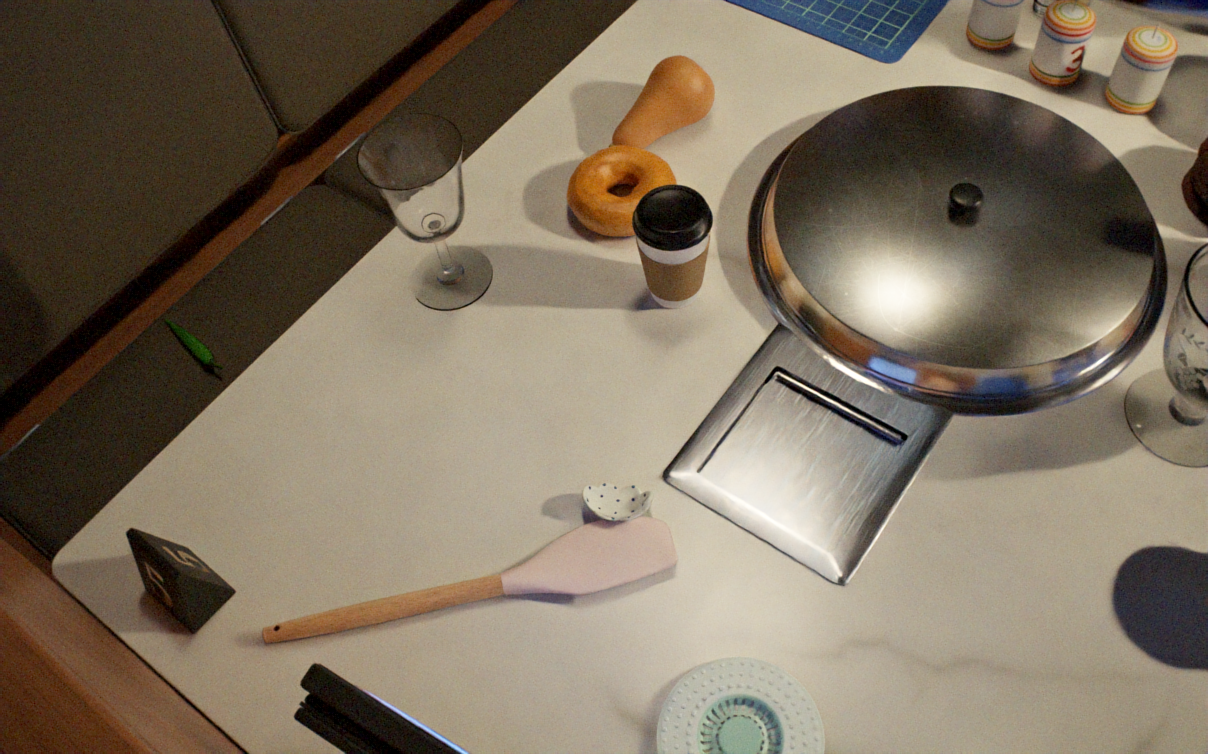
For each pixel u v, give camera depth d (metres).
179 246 1.421
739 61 1.114
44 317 1.240
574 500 0.838
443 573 0.810
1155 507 0.802
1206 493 0.805
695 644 0.767
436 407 0.895
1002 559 0.787
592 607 0.787
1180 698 0.720
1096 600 0.764
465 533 0.828
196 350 1.277
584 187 0.976
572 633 0.777
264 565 0.823
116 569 0.828
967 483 0.824
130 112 1.233
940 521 0.808
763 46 1.125
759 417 0.874
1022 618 0.761
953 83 1.076
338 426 0.891
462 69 1.560
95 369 1.313
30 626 0.378
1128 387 0.863
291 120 1.428
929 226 0.922
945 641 0.755
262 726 0.752
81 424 1.248
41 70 1.128
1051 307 0.867
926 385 0.865
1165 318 0.899
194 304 1.341
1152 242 0.899
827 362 0.891
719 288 0.947
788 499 0.830
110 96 1.205
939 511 0.812
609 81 1.109
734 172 1.024
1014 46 1.103
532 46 1.580
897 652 0.753
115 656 0.601
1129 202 0.926
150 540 0.772
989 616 0.763
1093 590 0.769
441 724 0.745
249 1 1.301
